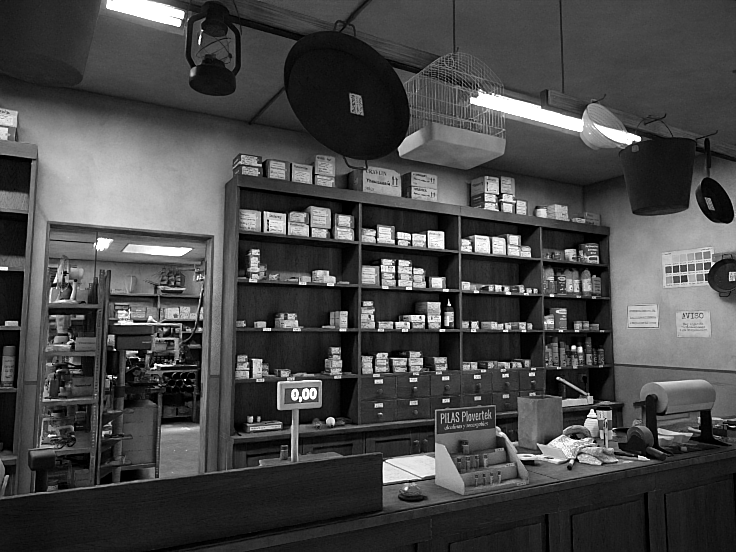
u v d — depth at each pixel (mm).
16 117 2915
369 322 3849
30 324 3066
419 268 4098
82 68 1307
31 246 2916
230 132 3719
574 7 2427
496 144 1825
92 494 1368
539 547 2063
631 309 4882
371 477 1747
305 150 3980
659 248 4687
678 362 4495
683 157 2304
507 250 4516
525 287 4797
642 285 4805
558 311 4779
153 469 5911
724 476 2694
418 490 1861
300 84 1625
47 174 3169
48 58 1228
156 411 5585
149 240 7438
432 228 4457
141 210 3401
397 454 3755
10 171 3068
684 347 4458
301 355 3816
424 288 4055
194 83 1468
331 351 3677
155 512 1434
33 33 1203
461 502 1867
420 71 1776
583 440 2514
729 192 4220
